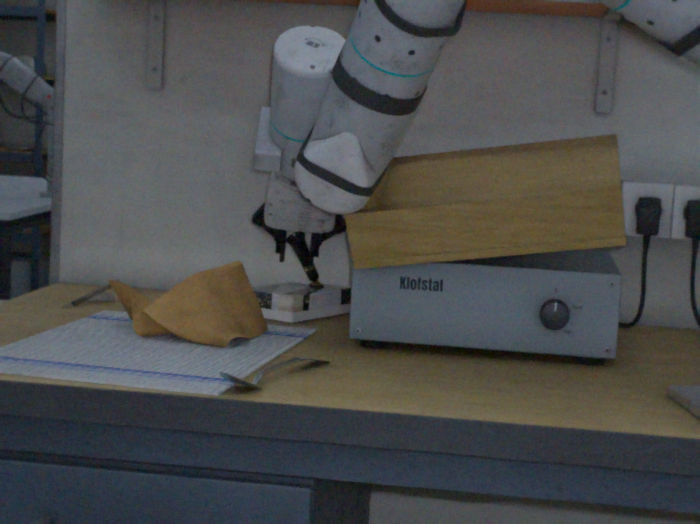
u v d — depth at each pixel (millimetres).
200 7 2070
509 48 2013
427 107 2040
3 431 1462
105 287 1983
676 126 1993
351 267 2084
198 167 2100
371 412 1364
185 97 2090
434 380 1535
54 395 1409
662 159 2001
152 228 2121
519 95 2019
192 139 2096
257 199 2093
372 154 1550
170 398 1392
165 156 2105
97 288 2103
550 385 1542
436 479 1402
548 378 1582
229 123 2085
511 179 1827
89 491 1448
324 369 1564
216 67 2078
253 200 2094
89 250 2140
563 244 1622
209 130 2091
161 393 1393
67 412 1409
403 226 1643
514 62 2014
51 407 1411
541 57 2008
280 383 1474
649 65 1988
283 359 1610
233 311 1721
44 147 6625
